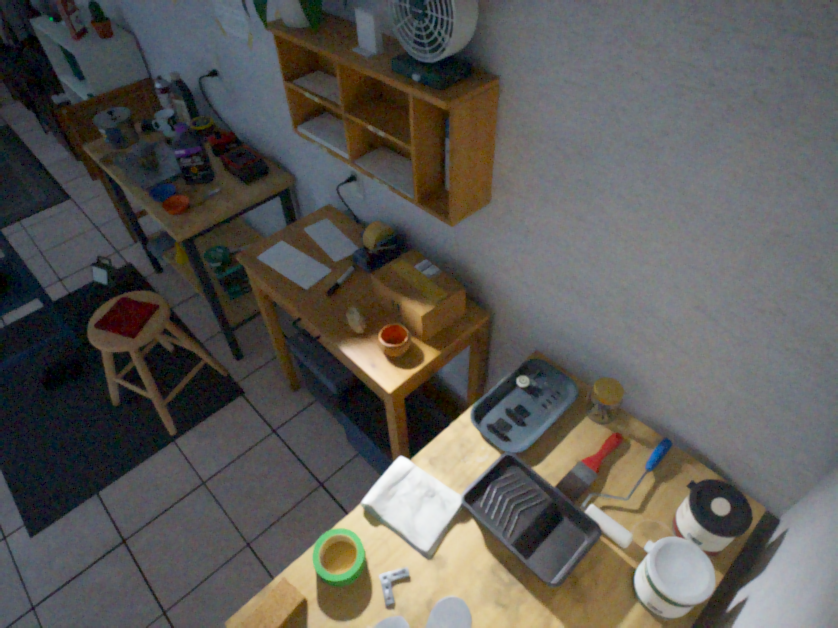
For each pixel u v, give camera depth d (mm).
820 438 1010
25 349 2531
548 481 1225
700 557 982
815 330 909
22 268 2163
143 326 1971
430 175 1321
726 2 753
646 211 1033
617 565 1096
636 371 1285
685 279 1048
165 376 2393
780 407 1040
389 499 1200
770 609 785
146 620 1724
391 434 1600
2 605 1766
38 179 3545
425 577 1095
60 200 3362
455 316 1528
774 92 769
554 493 1160
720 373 1105
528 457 1268
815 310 891
